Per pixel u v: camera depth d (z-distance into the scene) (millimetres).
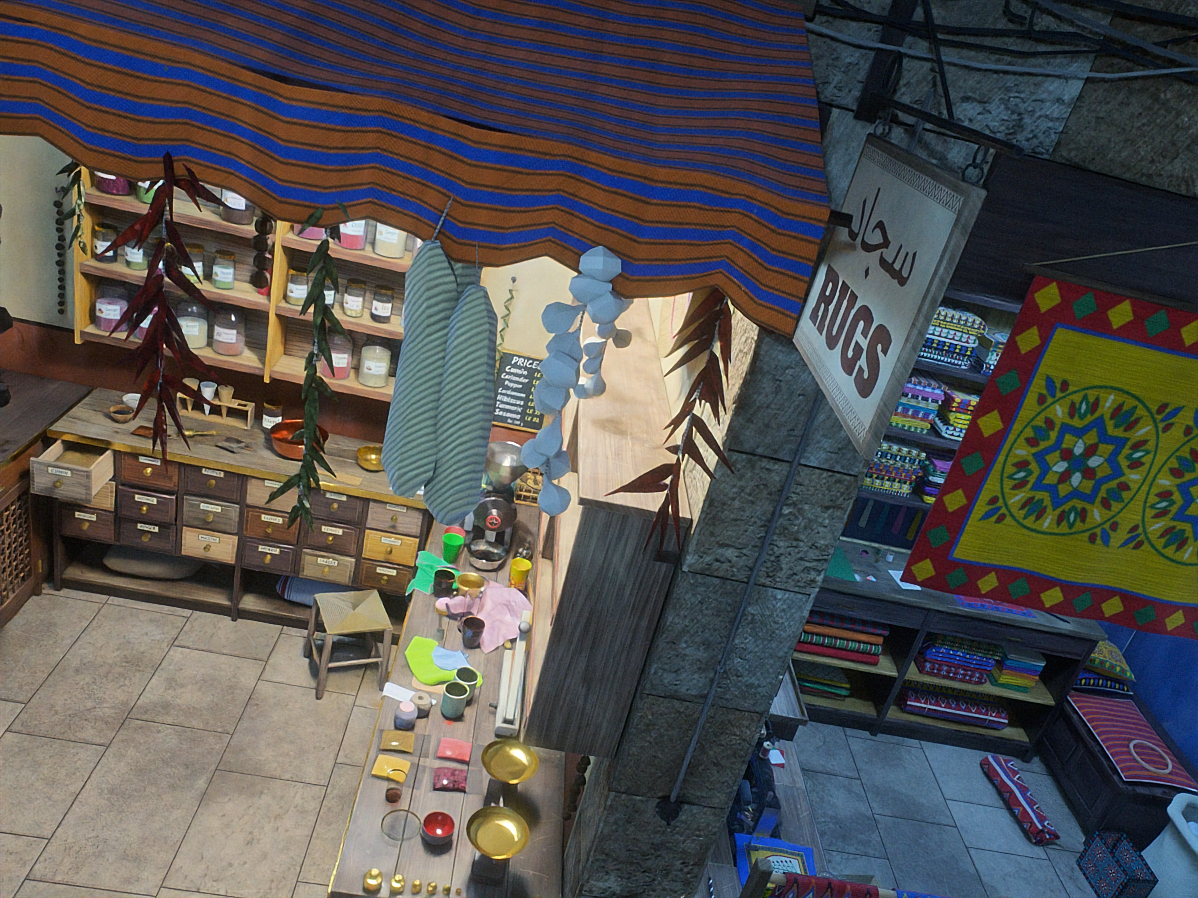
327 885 3375
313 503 4184
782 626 2013
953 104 1552
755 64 1306
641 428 2263
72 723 3731
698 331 1139
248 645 4351
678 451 1251
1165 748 4534
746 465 1837
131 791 3522
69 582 4384
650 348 2803
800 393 1771
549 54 1249
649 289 1131
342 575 4342
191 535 4243
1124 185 1601
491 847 2482
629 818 2255
